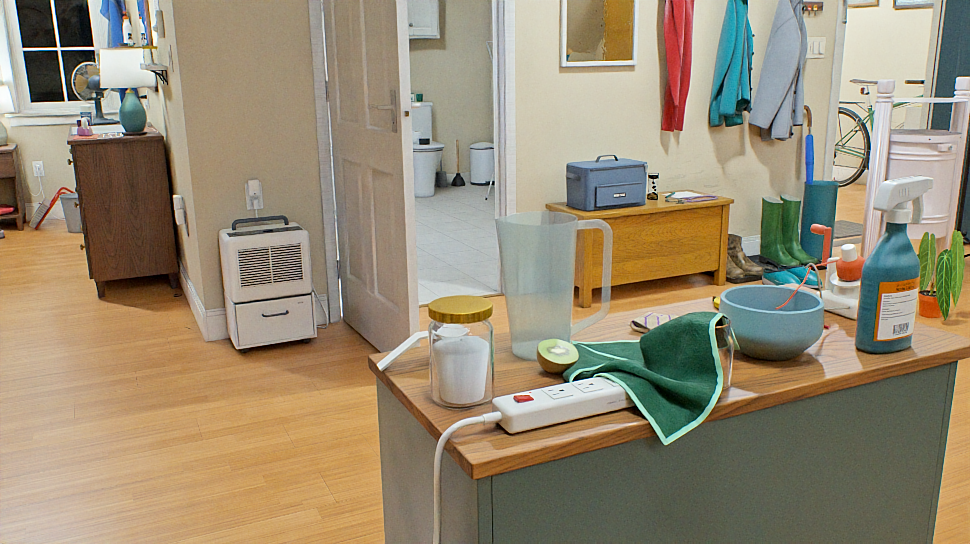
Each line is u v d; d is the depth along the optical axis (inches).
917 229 155.82
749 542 44.92
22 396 120.44
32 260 202.85
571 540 39.50
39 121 247.95
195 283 152.10
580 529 39.59
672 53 165.18
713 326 41.76
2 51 239.98
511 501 37.46
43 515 88.75
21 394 121.17
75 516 88.45
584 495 39.21
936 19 203.72
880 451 47.95
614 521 40.40
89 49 253.83
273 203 142.42
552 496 38.41
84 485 94.88
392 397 46.63
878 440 47.64
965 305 155.03
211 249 139.76
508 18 152.51
